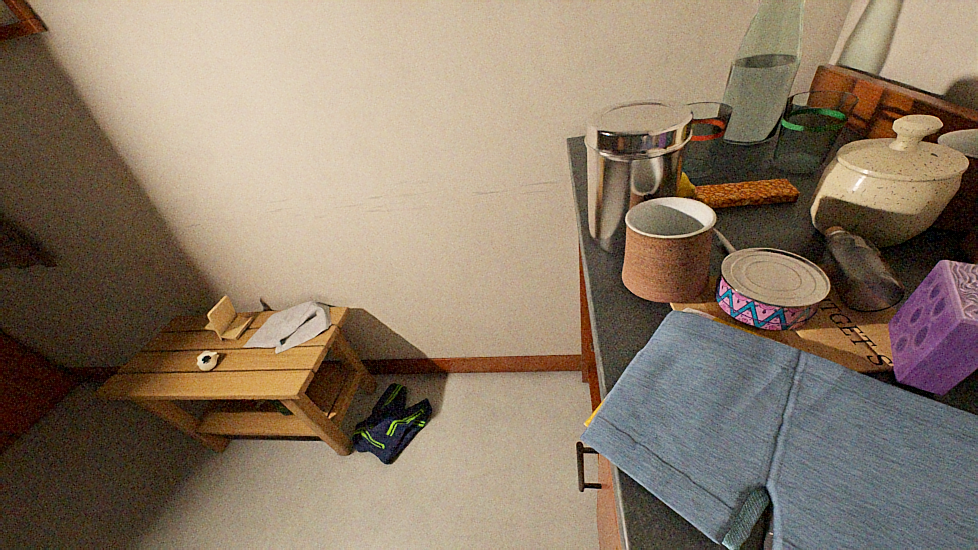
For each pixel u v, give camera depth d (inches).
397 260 42.57
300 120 32.30
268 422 48.69
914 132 12.63
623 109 15.42
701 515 8.60
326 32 27.50
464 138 32.02
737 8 24.33
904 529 7.81
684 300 13.74
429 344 53.21
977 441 8.81
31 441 61.34
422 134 32.12
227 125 33.25
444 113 30.73
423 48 27.62
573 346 50.39
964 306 8.80
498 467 45.15
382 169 34.80
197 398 39.99
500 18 25.91
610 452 10.06
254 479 49.37
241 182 37.28
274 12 26.95
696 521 8.53
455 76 28.72
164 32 28.54
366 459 48.86
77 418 63.62
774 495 8.68
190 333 48.20
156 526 46.71
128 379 43.29
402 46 27.66
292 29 27.58
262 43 28.42
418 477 45.86
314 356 41.00
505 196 35.53
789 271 12.68
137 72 30.81
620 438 10.27
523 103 29.61
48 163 37.91
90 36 29.25
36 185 40.02
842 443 9.25
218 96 31.54
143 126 34.10
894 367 10.67
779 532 8.14
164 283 49.39
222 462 52.18
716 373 11.14
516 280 42.96
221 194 38.53
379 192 36.55
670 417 10.49
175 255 45.48
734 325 12.54
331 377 52.89
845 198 14.09
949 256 13.79
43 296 54.04
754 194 18.16
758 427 9.88
